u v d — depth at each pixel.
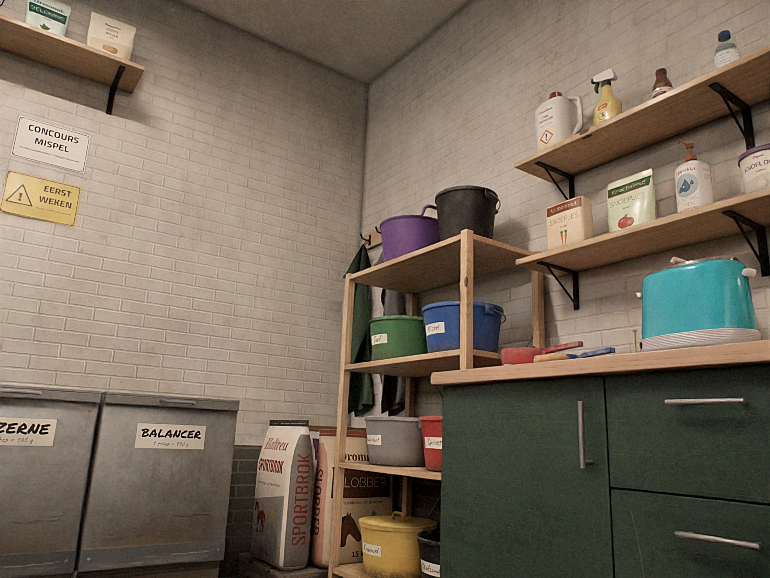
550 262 2.150
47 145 2.717
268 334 3.193
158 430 2.236
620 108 2.083
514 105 2.713
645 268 2.023
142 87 3.030
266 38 3.500
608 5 2.357
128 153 2.929
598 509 1.365
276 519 2.612
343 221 3.614
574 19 2.496
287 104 3.528
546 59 2.593
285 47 3.575
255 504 2.815
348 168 3.708
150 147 2.999
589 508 1.385
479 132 2.887
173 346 2.890
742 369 1.162
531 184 2.537
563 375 1.466
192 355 2.936
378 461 2.462
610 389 1.393
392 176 3.482
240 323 3.111
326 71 3.743
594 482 1.386
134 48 3.042
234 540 2.895
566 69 2.485
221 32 3.354
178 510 2.227
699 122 1.926
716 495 1.161
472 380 1.726
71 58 2.716
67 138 2.773
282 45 3.557
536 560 1.482
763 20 1.836
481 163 2.834
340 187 3.646
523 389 1.613
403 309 3.087
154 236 2.931
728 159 1.851
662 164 2.038
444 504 1.790
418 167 3.273
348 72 3.796
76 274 2.695
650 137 2.032
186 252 3.011
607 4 2.362
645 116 1.904
